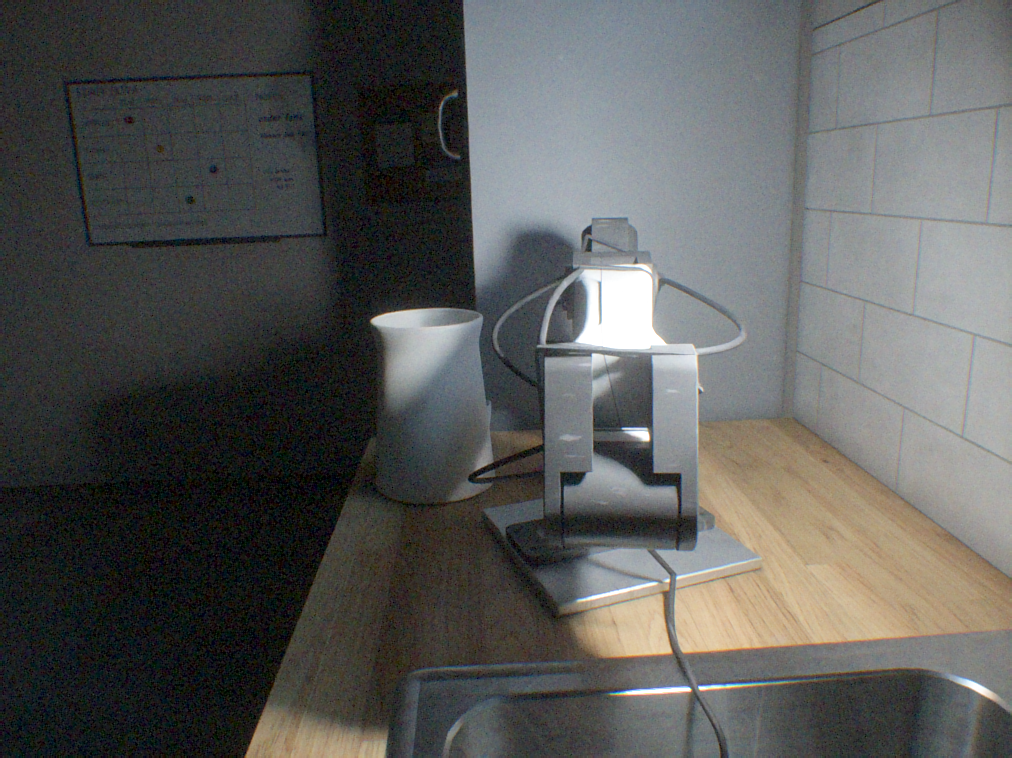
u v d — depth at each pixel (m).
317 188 3.091
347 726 0.495
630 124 1.006
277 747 0.477
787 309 1.076
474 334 0.835
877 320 0.845
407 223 3.158
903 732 0.533
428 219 3.158
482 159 1.008
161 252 3.138
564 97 0.994
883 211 0.822
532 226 1.031
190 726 1.797
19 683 1.968
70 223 3.093
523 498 0.846
